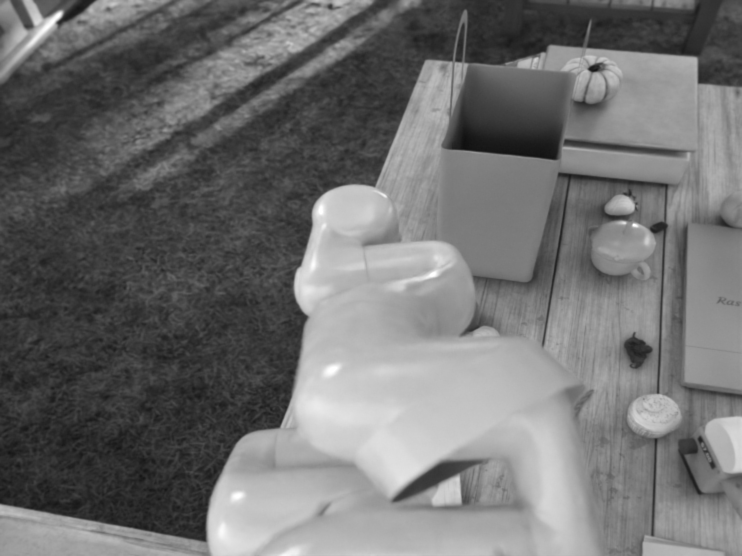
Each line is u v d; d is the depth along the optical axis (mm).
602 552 381
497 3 3055
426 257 671
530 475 406
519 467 418
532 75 1078
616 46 2830
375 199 717
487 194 1022
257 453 649
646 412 979
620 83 1287
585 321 1133
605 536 923
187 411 1870
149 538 975
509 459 428
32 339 2020
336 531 385
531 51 2813
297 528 396
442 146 981
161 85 2745
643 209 1282
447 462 474
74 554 963
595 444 1003
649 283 1178
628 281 1181
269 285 2128
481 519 390
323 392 423
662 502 949
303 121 2604
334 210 711
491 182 1000
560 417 411
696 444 926
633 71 1370
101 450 1809
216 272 2163
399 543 376
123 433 1828
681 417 992
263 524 545
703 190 1308
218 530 551
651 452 993
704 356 1066
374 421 416
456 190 1027
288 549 380
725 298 1132
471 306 619
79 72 2818
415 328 497
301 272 682
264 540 543
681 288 1170
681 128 1264
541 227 1062
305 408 427
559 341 1111
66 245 2246
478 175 993
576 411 1031
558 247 1249
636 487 962
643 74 1364
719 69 2731
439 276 594
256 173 2421
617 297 1161
